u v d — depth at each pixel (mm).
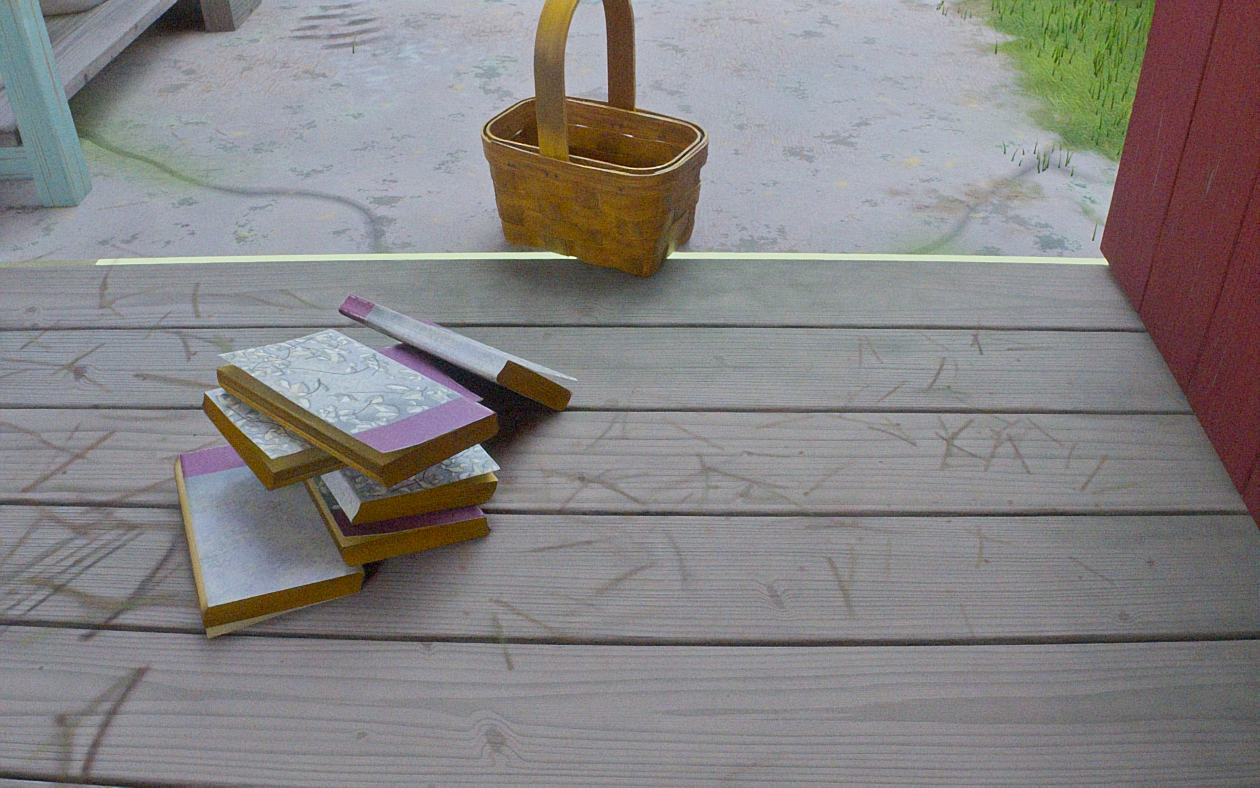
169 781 640
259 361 764
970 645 722
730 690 690
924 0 1733
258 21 1714
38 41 1126
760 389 931
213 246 1141
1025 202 1188
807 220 1157
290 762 650
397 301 1048
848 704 679
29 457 877
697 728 668
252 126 1383
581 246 1080
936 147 1296
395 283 1073
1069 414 898
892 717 670
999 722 664
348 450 699
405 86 1470
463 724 672
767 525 804
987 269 1078
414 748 659
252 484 812
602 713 678
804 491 832
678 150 1095
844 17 1664
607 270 1084
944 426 889
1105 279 1062
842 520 807
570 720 674
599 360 967
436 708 682
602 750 657
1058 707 671
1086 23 1659
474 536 795
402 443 701
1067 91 1438
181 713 678
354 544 740
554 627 733
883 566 770
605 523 809
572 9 944
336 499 755
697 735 664
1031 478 838
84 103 1475
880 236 1130
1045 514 813
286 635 736
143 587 763
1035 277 1066
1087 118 1368
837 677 695
